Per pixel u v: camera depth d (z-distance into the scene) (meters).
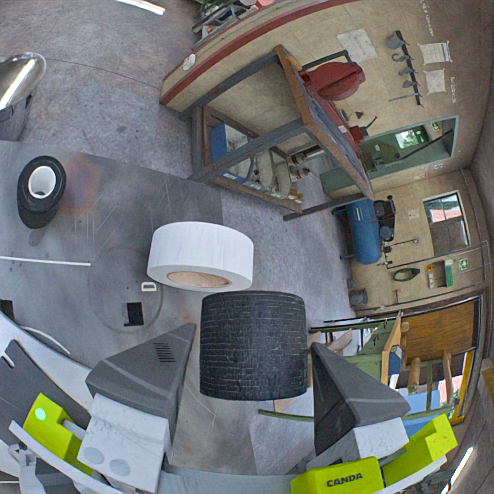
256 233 1.895
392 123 1.703
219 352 0.101
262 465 1.330
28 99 0.417
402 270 3.088
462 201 2.482
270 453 1.440
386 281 3.312
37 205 0.136
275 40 0.942
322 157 3.869
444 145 2.186
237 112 1.604
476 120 1.210
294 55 1.064
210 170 1.203
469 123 1.321
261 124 1.781
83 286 0.202
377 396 0.067
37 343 0.134
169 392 0.058
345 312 3.181
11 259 0.136
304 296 2.296
